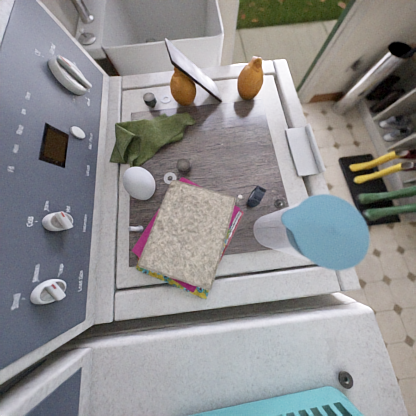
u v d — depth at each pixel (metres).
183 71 0.271
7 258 0.174
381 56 1.028
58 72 0.253
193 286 0.259
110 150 0.336
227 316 0.283
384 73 1.060
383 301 1.052
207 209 0.284
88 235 0.268
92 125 0.314
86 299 0.248
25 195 0.197
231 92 0.371
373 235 1.163
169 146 0.332
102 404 0.228
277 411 0.205
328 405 0.203
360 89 1.198
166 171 0.318
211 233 0.273
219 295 0.262
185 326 0.268
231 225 0.281
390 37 1.003
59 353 0.237
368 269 1.104
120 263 0.276
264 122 0.345
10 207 0.183
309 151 0.320
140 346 0.245
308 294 0.261
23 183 0.197
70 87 0.273
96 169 0.307
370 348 0.241
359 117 1.431
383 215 1.126
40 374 0.201
